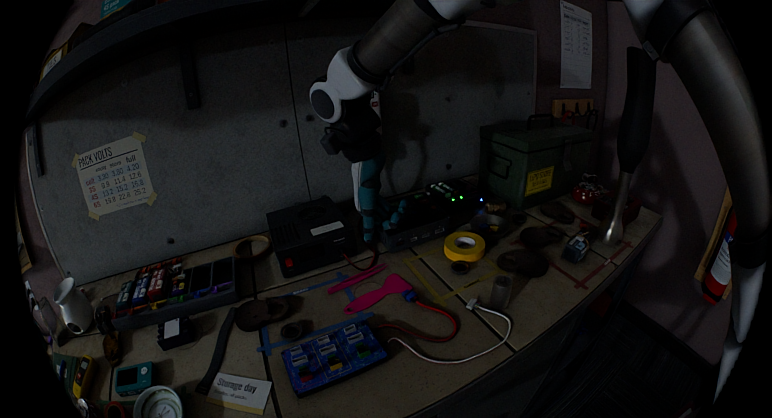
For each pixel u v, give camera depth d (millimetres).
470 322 396
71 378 187
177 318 377
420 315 418
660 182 986
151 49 399
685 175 850
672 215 950
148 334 361
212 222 592
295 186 657
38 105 203
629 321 1226
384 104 678
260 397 294
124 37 228
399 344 373
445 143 802
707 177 737
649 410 720
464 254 511
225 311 430
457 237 561
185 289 437
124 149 436
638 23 103
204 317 414
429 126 757
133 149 448
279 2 398
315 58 565
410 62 651
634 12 98
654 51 114
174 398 255
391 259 546
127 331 356
